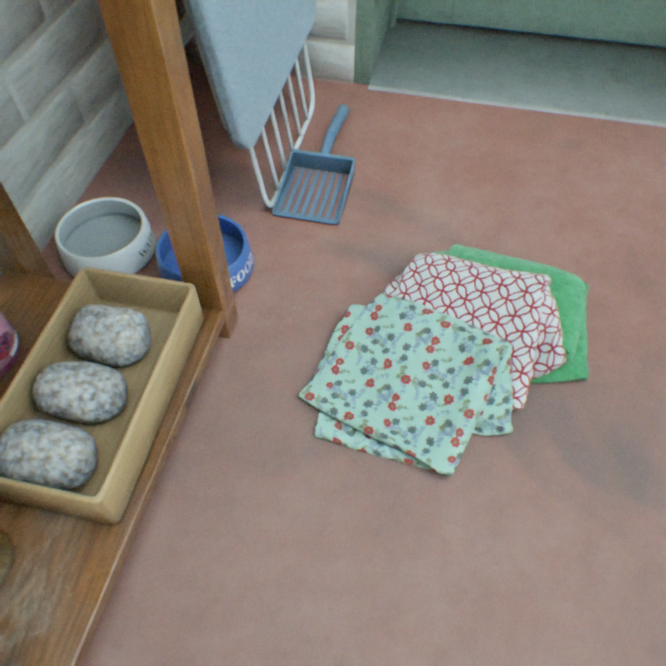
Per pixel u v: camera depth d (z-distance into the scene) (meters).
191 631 0.550
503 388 0.662
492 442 0.661
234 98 0.685
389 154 0.960
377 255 0.829
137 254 0.794
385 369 0.684
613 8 1.098
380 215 0.877
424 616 0.557
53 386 0.569
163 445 0.596
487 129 0.998
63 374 0.580
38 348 0.596
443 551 0.592
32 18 0.732
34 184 0.792
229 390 0.702
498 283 0.698
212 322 0.687
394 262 0.821
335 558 0.588
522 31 1.168
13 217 0.687
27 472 0.530
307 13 0.895
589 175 0.927
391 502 0.622
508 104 1.036
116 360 0.618
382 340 0.699
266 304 0.779
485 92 1.053
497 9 1.146
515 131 0.994
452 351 0.672
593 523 0.607
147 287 0.657
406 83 1.071
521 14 1.143
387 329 0.701
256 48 0.727
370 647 0.542
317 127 1.004
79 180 0.890
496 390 0.663
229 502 0.622
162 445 0.596
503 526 0.606
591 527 0.605
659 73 1.085
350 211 0.882
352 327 0.714
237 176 0.930
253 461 0.649
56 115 0.811
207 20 0.612
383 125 1.006
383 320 0.706
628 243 0.840
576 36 1.152
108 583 0.520
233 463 0.648
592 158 0.951
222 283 0.674
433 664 0.534
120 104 0.963
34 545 0.538
